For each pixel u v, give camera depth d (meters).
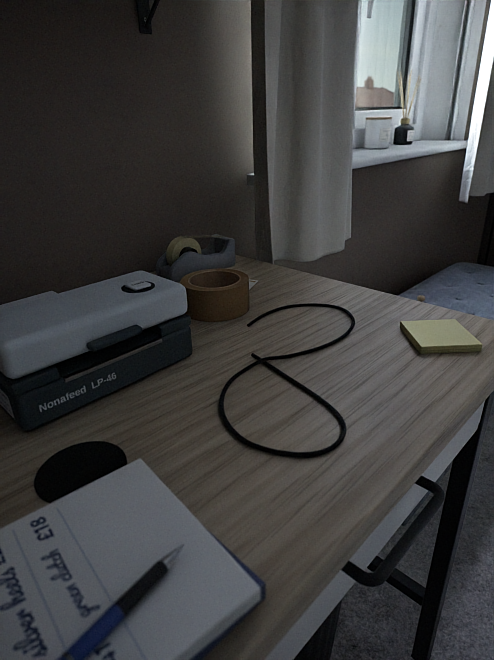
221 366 0.547
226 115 0.937
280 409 0.465
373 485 0.367
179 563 0.280
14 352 0.403
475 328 0.621
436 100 1.841
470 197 2.048
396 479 0.373
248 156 1.013
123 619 0.247
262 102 0.819
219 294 0.647
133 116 0.793
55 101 0.696
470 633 0.977
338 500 0.354
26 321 0.441
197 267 0.841
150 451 0.412
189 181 0.917
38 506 0.357
